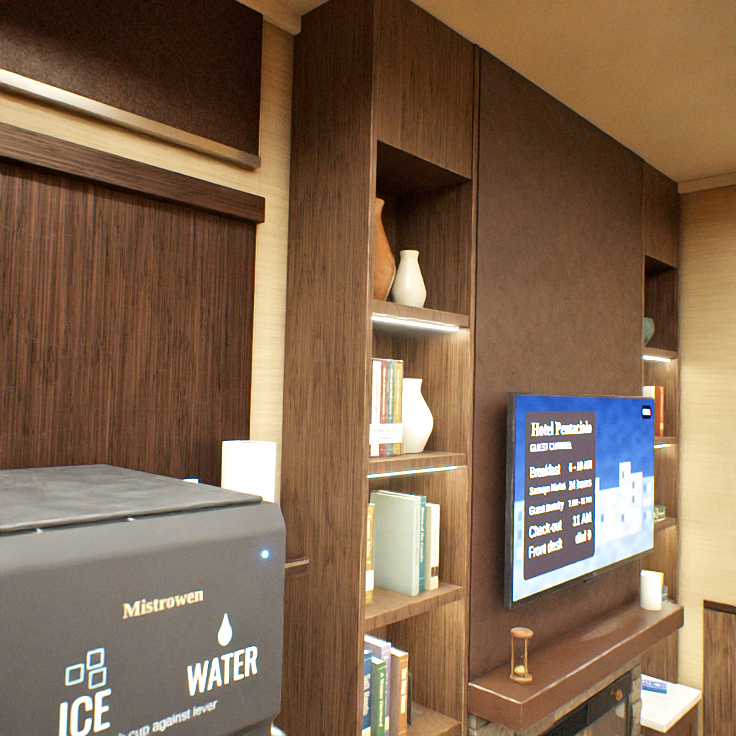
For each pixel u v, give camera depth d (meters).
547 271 2.049
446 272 1.813
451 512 1.764
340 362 1.519
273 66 1.646
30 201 1.211
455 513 1.755
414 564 1.641
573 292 2.171
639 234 2.567
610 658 1.973
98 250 1.301
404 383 1.733
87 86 1.289
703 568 2.771
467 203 1.775
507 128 1.892
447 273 1.810
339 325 1.527
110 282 1.318
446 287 1.810
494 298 1.835
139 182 1.332
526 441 1.797
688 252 2.871
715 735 2.705
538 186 2.015
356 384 1.480
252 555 0.849
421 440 1.718
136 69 1.362
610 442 2.177
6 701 0.639
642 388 2.573
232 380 1.523
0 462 1.171
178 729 0.771
